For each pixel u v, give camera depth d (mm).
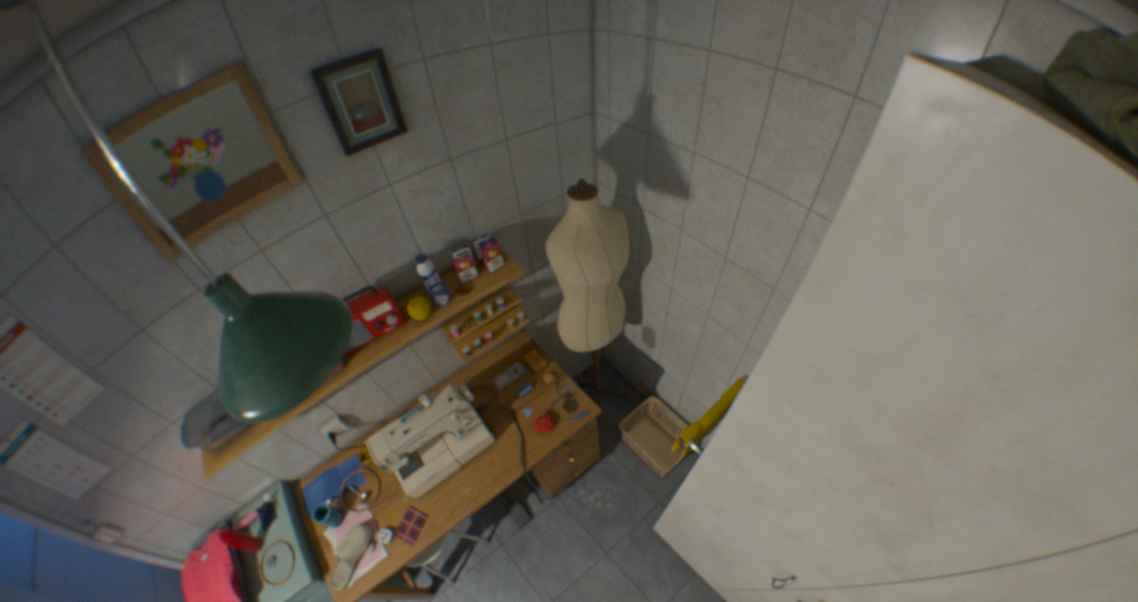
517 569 1691
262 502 1048
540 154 1200
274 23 457
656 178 1212
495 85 924
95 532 521
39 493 346
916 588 457
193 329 655
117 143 333
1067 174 142
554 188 1346
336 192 792
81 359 420
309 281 867
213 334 707
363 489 1205
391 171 873
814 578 718
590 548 1782
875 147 237
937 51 454
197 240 564
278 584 877
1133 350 143
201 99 429
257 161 592
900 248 266
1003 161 172
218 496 915
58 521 404
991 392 254
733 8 676
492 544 1760
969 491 313
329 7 514
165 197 466
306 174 707
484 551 1733
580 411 1476
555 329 1942
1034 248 181
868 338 337
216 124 480
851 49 565
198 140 467
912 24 456
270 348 411
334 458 1267
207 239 594
